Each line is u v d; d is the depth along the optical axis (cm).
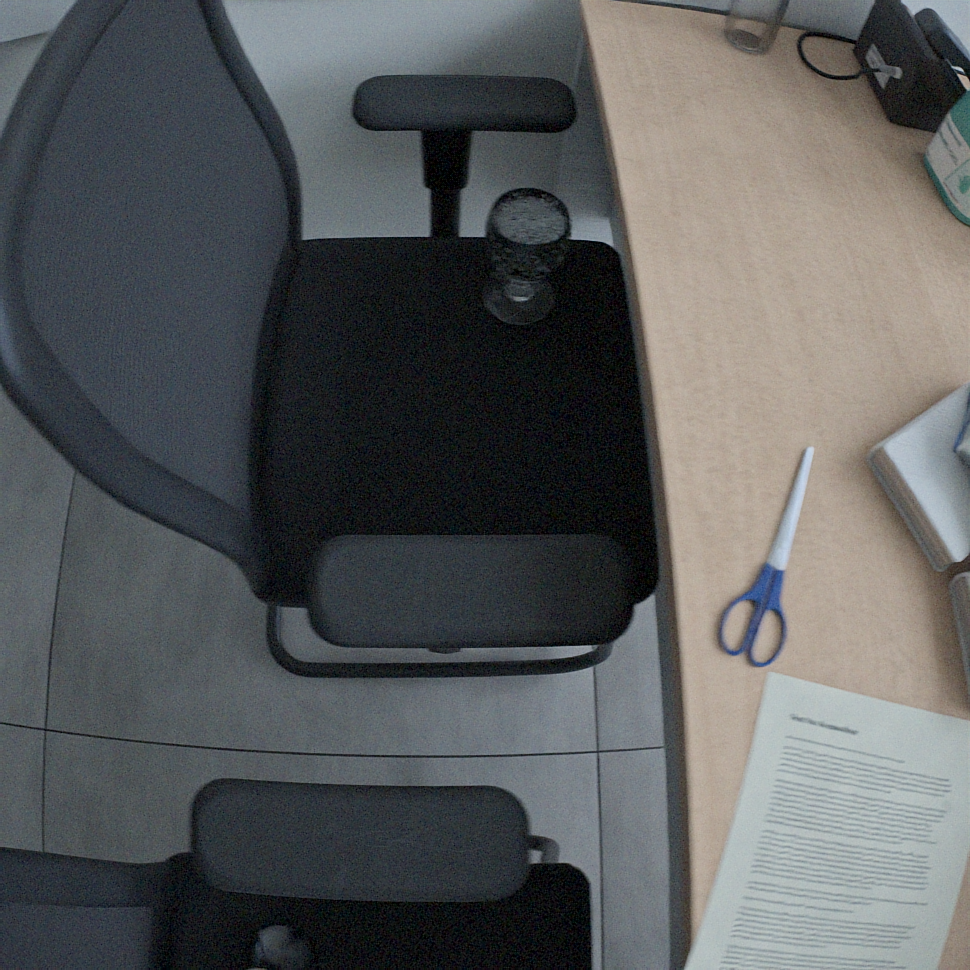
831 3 78.2
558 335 93.3
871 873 44.2
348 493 83.8
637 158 68.4
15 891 40.2
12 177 37.5
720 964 41.9
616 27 77.6
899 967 41.1
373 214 122.6
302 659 122.0
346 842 52.1
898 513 55.3
